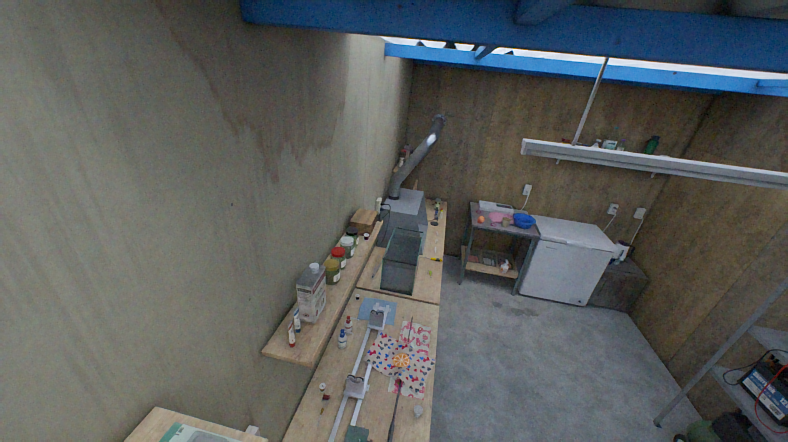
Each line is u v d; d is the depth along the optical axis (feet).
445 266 12.142
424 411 4.447
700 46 1.577
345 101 4.149
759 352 6.449
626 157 3.776
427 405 4.531
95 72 1.225
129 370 1.607
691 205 8.779
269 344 3.049
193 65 1.671
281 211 2.920
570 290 10.365
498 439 6.529
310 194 3.526
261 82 2.281
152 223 1.590
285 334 3.177
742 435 5.602
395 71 7.153
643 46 1.622
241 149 2.187
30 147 1.072
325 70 3.351
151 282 1.645
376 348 5.273
